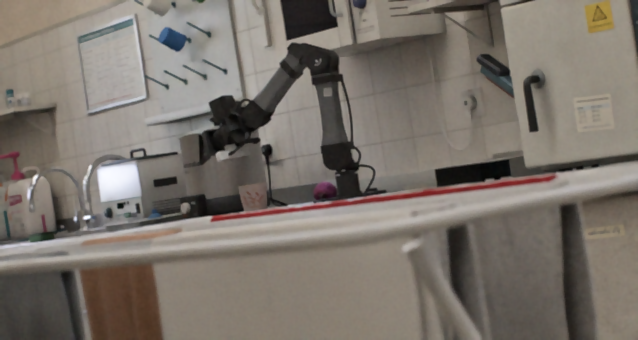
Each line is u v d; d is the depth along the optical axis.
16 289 1.660
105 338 2.007
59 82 6.274
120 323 1.957
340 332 1.327
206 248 1.268
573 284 1.463
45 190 6.331
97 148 6.084
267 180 5.176
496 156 4.080
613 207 3.157
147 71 5.706
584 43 3.263
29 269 1.540
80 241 2.195
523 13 3.397
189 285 1.518
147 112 5.742
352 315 1.313
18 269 1.560
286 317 1.396
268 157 5.119
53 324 1.602
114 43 5.863
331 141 4.103
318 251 1.342
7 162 6.762
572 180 1.539
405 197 1.869
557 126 3.359
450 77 4.390
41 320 1.616
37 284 1.614
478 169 4.037
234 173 4.605
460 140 4.390
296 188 5.016
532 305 1.475
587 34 3.253
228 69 5.253
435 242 1.327
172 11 5.492
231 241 1.243
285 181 5.094
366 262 1.288
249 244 1.217
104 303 1.989
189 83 5.460
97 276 1.998
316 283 1.349
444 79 4.411
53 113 6.350
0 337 1.722
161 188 5.113
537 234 1.455
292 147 5.039
